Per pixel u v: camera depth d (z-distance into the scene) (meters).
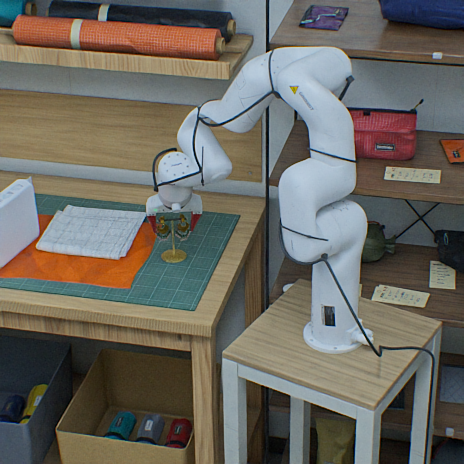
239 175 3.022
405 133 2.632
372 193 2.563
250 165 3.000
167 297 2.627
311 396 2.332
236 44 2.768
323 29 2.506
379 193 2.559
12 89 3.061
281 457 3.447
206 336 2.550
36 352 3.302
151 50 2.671
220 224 2.908
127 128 3.032
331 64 2.222
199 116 2.444
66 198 3.038
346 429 3.101
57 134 3.092
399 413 2.895
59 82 3.017
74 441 2.943
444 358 3.088
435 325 2.479
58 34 2.707
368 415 2.270
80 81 3.001
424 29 2.495
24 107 3.074
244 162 2.999
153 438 3.142
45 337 3.456
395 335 2.450
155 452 2.896
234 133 2.965
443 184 2.569
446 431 2.837
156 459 2.909
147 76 2.948
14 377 3.360
